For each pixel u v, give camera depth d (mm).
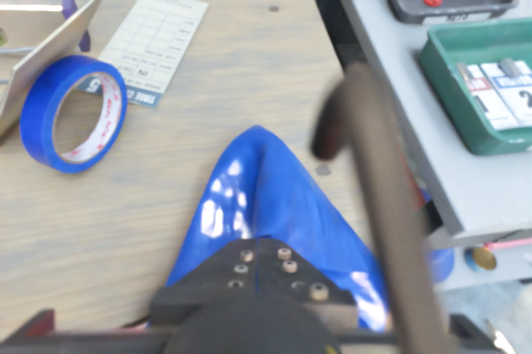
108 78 303
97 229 297
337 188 341
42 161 272
